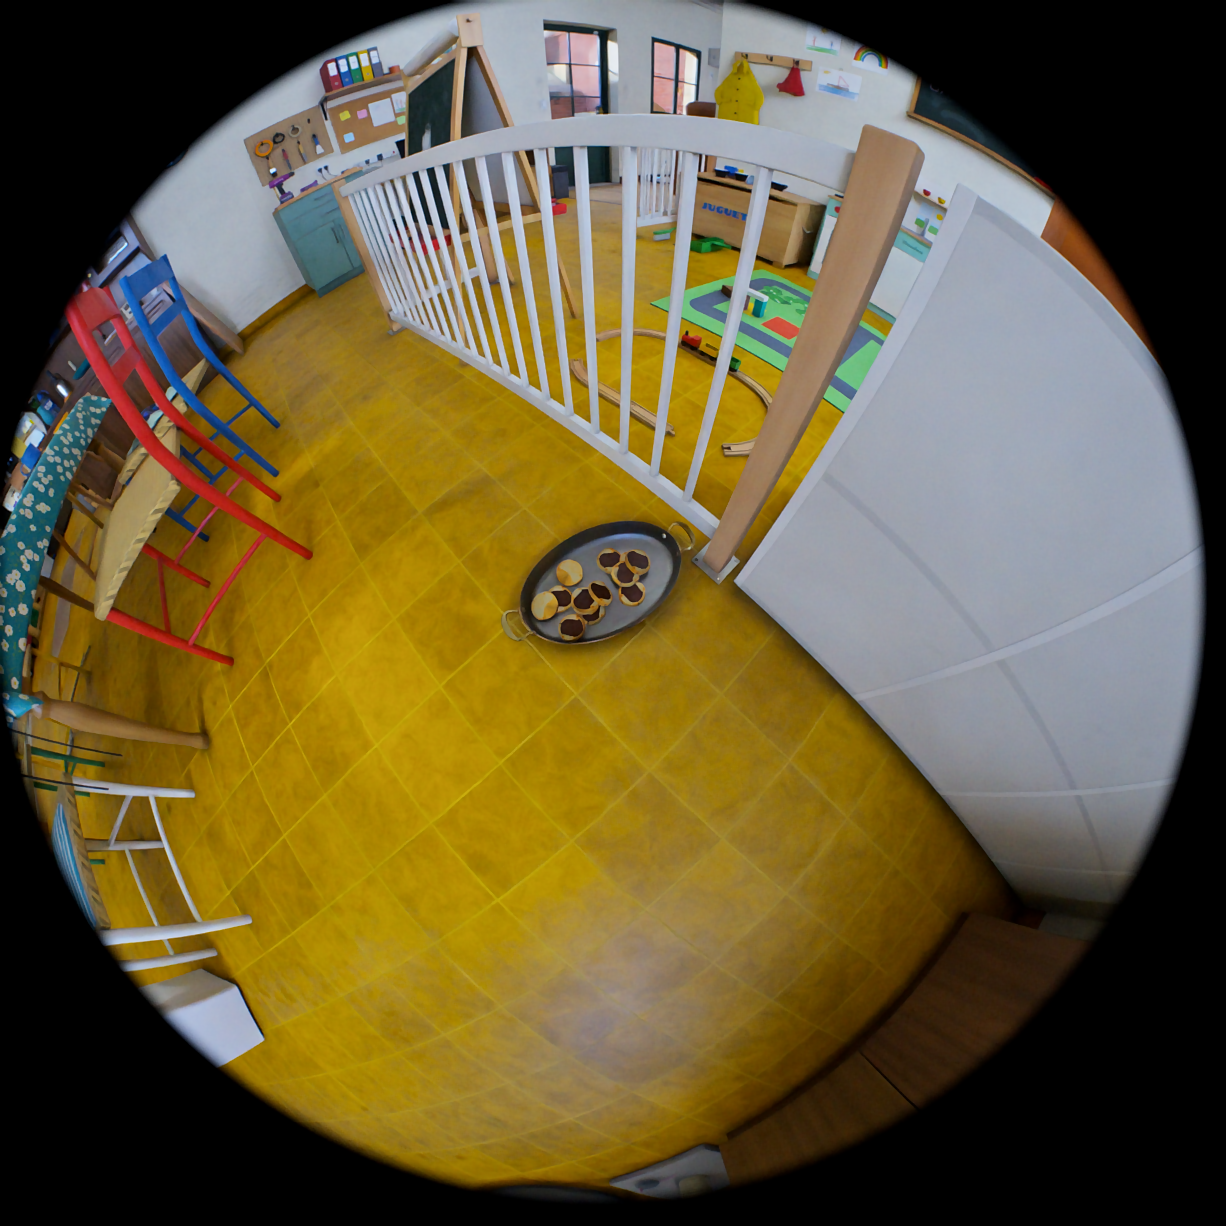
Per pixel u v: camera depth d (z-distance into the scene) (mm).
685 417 957
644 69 1313
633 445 918
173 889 417
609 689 696
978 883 439
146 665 712
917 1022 233
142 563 897
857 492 376
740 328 1154
